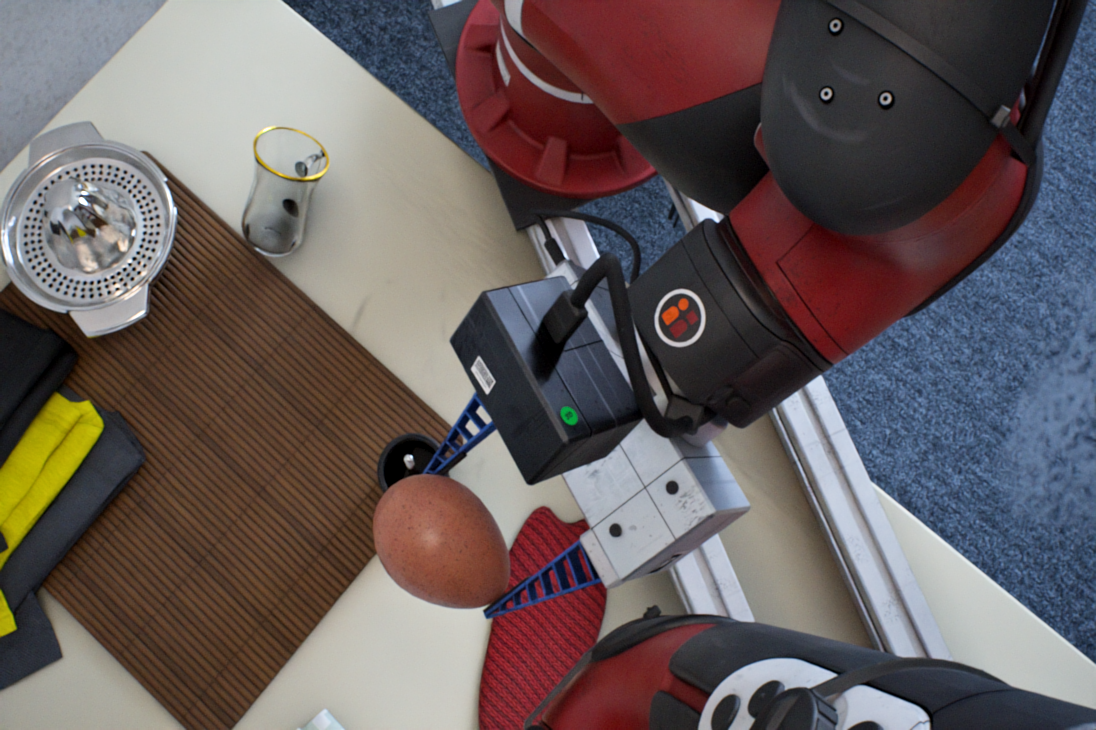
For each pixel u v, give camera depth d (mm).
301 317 895
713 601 825
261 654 828
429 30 1810
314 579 843
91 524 846
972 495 1655
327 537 852
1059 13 386
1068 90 1837
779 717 280
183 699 817
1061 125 1820
